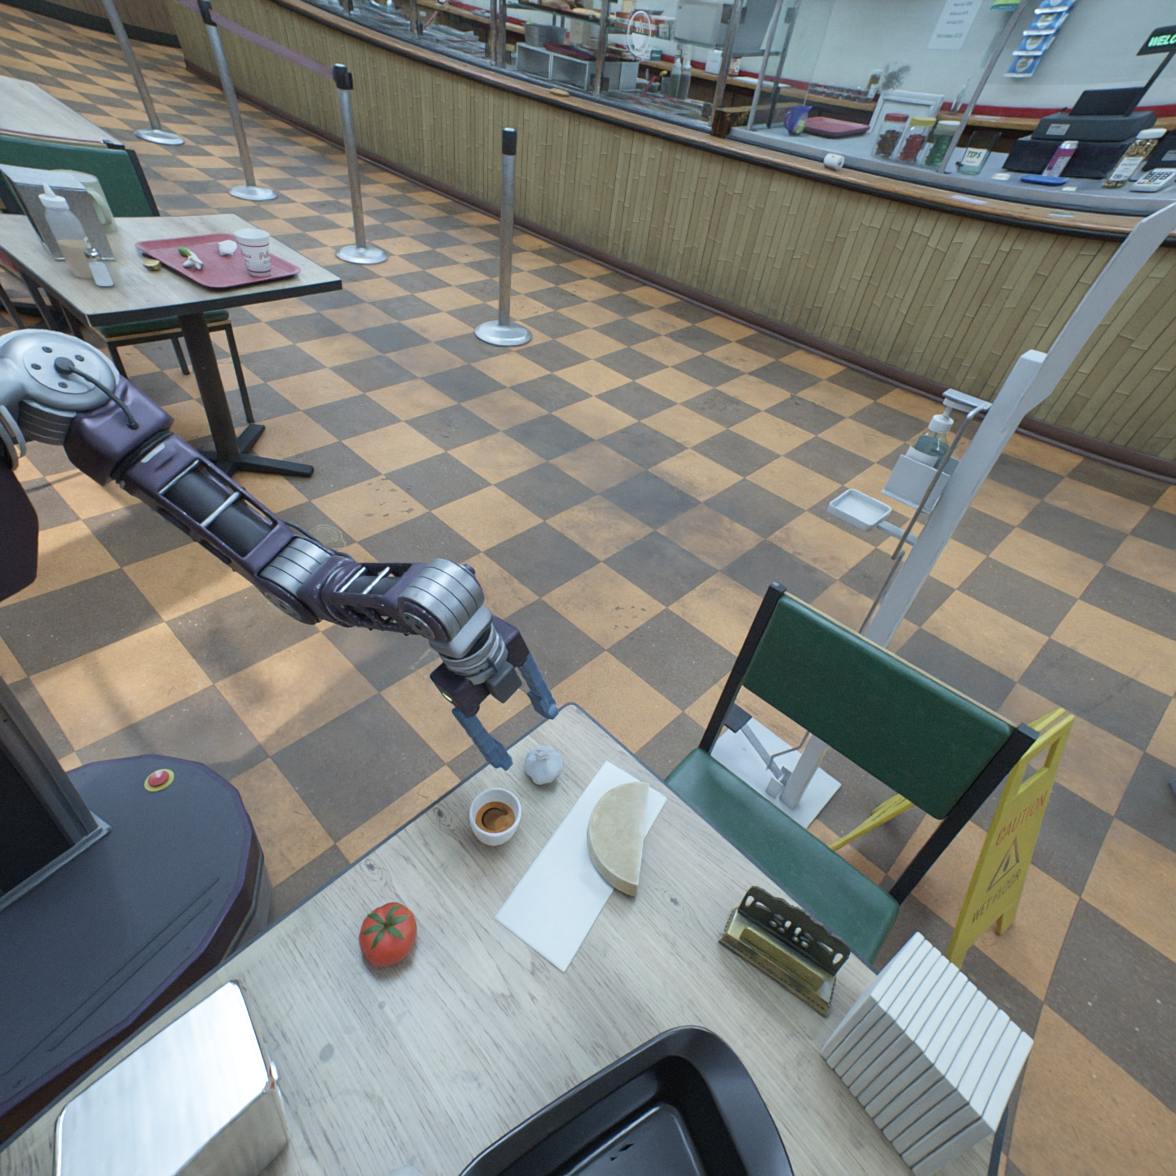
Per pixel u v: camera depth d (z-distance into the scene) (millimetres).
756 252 4190
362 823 1645
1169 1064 1518
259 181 5579
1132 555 2835
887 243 3684
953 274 3533
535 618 2218
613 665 2098
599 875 837
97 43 7999
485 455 2939
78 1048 1106
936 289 3609
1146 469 3334
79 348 800
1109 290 970
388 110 6037
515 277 4648
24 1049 1109
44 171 2027
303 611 868
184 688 1887
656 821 900
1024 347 3453
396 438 2964
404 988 732
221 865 1291
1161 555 2851
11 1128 1098
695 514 2764
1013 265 3366
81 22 8344
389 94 5947
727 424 3378
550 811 895
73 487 2483
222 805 1376
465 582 669
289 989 724
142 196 2666
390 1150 648
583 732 992
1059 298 3301
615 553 2519
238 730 1804
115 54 7855
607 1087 634
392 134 6118
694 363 3893
